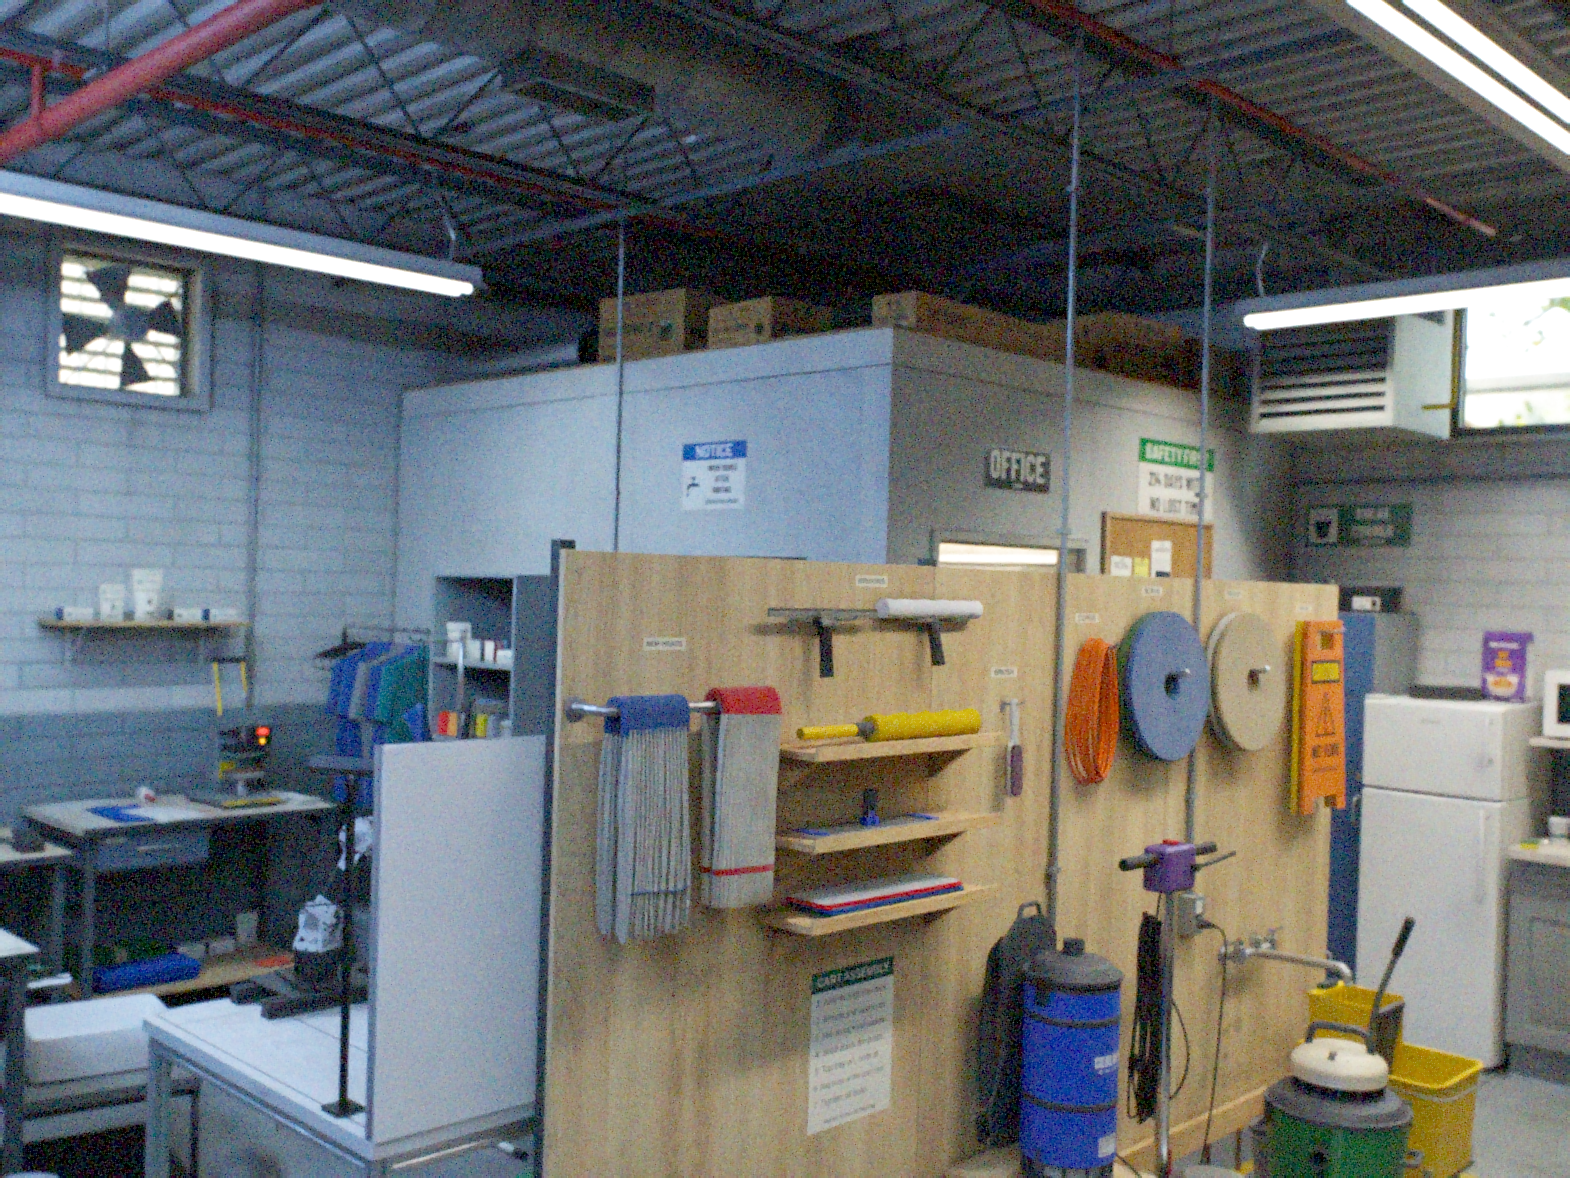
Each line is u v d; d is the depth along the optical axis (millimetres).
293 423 6829
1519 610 6365
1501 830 5840
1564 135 3495
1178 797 4432
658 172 6388
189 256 6437
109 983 5762
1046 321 7985
